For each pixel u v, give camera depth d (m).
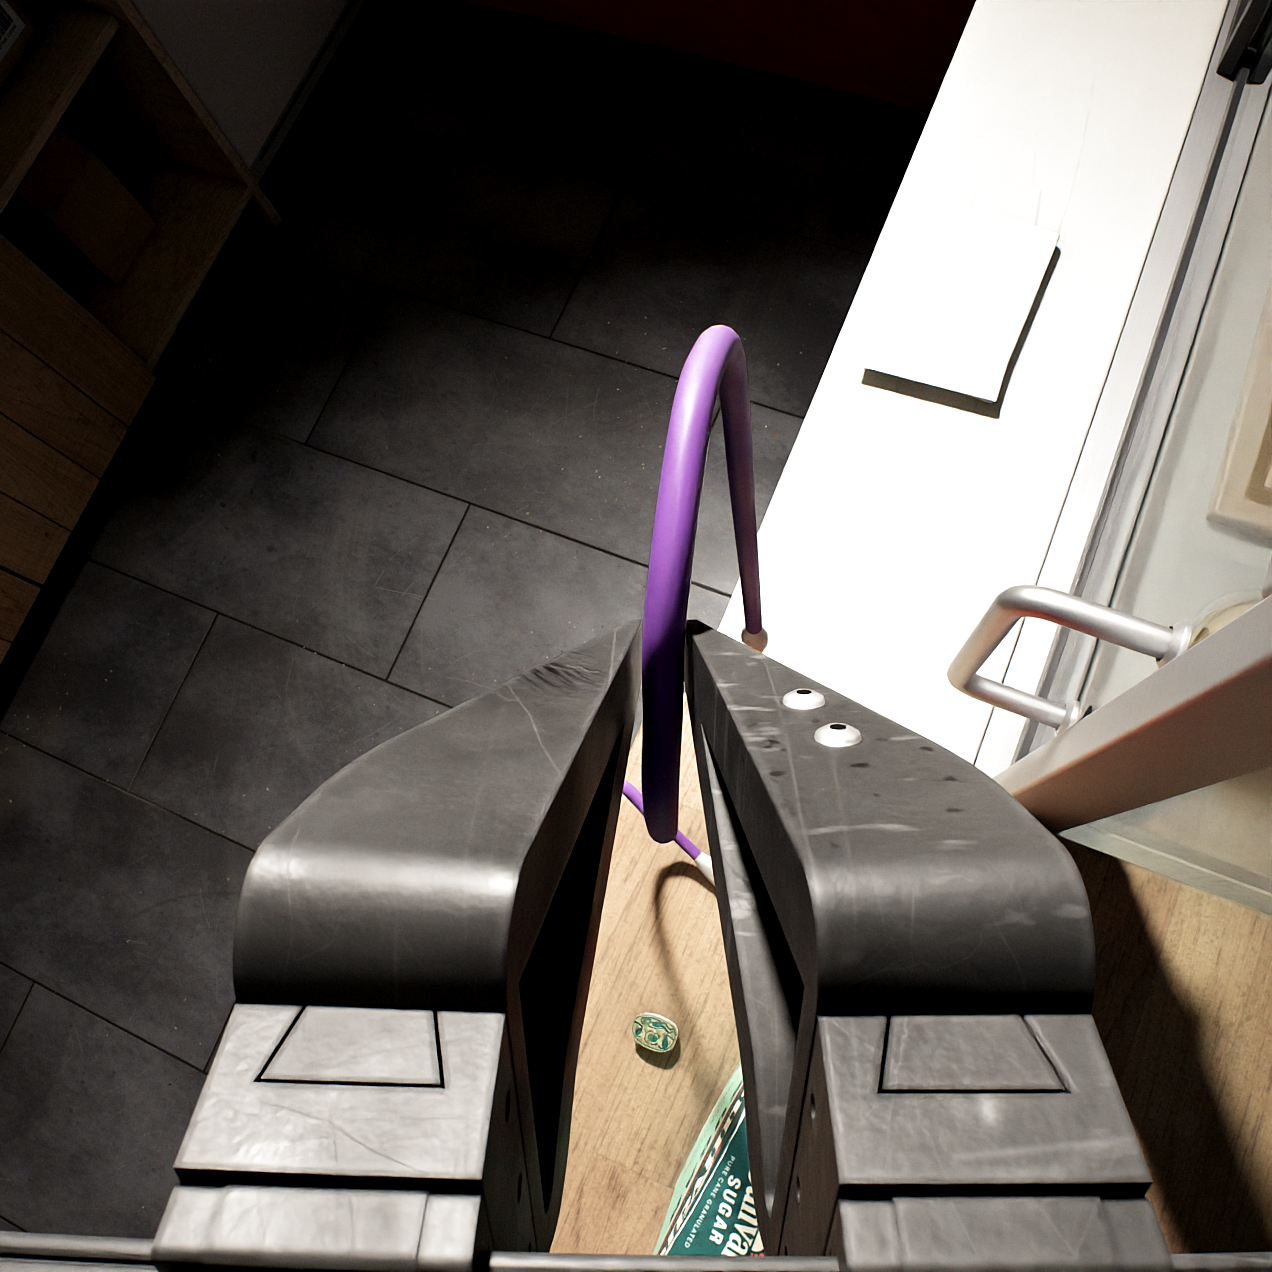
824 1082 0.068
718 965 0.499
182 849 1.507
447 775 0.088
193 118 1.525
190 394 1.704
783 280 1.626
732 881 0.115
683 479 0.132
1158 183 0.710
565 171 1.728
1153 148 0.717
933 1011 0.072
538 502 1.579
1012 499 0.665
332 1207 0.062
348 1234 0.060
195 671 1.576
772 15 1.615
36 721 1.587
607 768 0.126
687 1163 0.426
